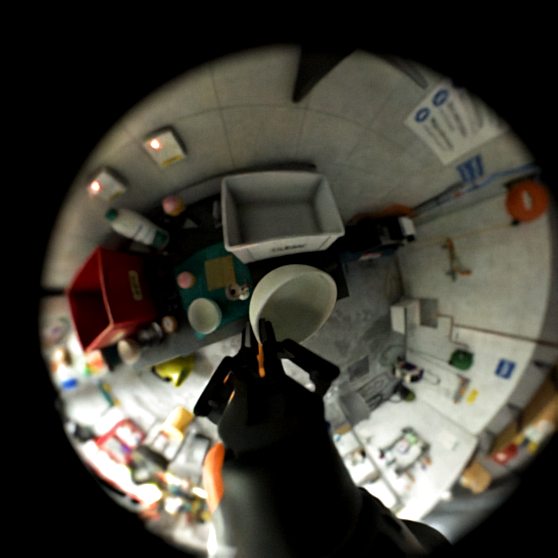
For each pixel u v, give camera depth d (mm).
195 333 350
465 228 618
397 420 1692
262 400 67
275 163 273
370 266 1600
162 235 221
